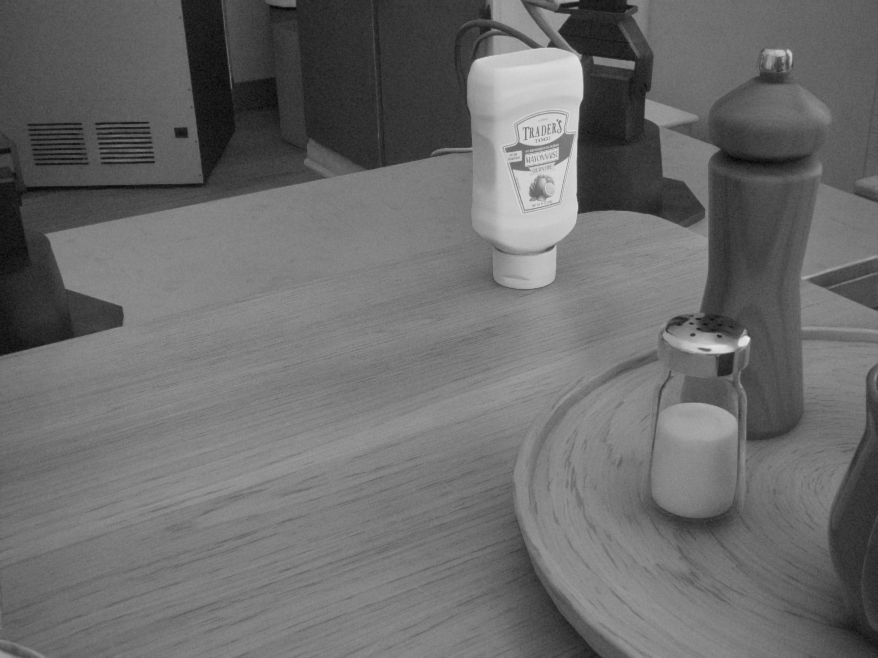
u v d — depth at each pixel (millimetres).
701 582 437
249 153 3565
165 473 570
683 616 420
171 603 481
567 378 646
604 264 790
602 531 467
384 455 579
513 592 481
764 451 517
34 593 490
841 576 396
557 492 493
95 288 1025
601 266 787
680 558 450
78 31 3091
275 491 553
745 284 501
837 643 406
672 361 442
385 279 777
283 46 3496
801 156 475
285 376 657
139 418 619
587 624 412
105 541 521
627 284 759
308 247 1099
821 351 602
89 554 513
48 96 3167
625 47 1072
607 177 1094
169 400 636
